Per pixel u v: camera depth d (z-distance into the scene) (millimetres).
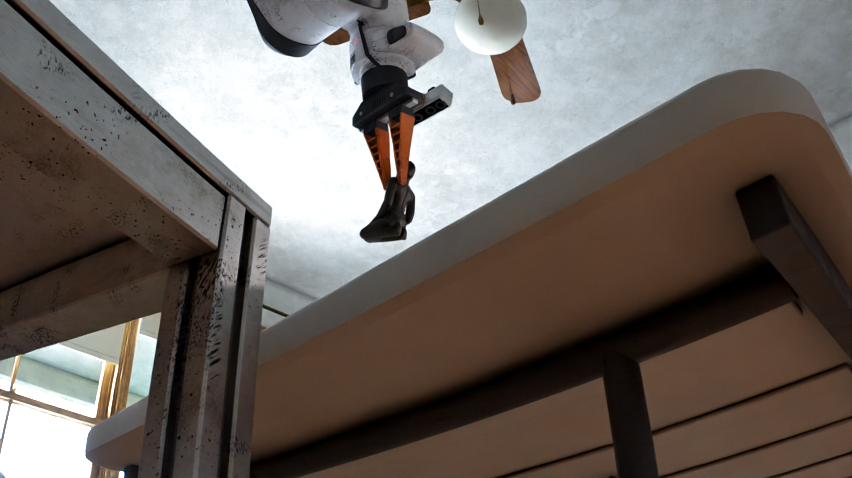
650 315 433
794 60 2463
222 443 328
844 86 2571
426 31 880
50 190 373
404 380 506
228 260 364
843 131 2720
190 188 353
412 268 403
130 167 313
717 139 295
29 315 427
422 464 695
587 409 575
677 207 336
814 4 2231
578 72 2541
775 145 297
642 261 378
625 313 429
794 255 321
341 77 2542
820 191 326
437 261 389
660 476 798
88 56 300
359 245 3476
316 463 607
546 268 381
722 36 2378
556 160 2967
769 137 292
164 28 2302
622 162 320
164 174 336
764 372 530
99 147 297
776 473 850
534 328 442
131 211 331
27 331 440
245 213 399
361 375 497
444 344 457
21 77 261
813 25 2313
